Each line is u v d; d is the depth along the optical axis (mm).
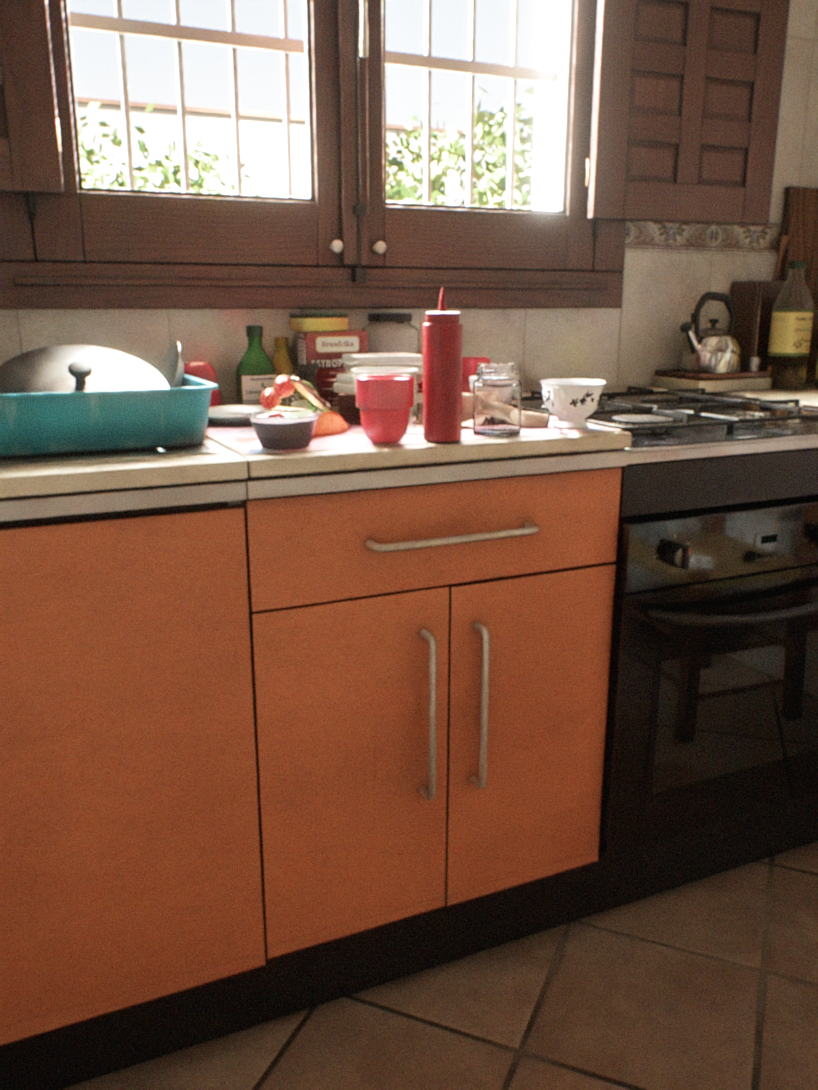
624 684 1500
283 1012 1448
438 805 1425
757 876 1809
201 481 1130
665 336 2138
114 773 1191
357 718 1327
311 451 1213
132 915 1249
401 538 1288
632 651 1491
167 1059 1371
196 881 1278
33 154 1447
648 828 1603
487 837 1482
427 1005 1476
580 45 1851
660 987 1515
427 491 1288
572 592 1439
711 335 2047
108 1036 1328
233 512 1177
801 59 2117
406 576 1306
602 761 1550
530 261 1917
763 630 1609
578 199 1930
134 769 1201
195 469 1123
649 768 1570
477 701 1410
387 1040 1406
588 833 1576
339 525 1243
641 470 1440
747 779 1683
